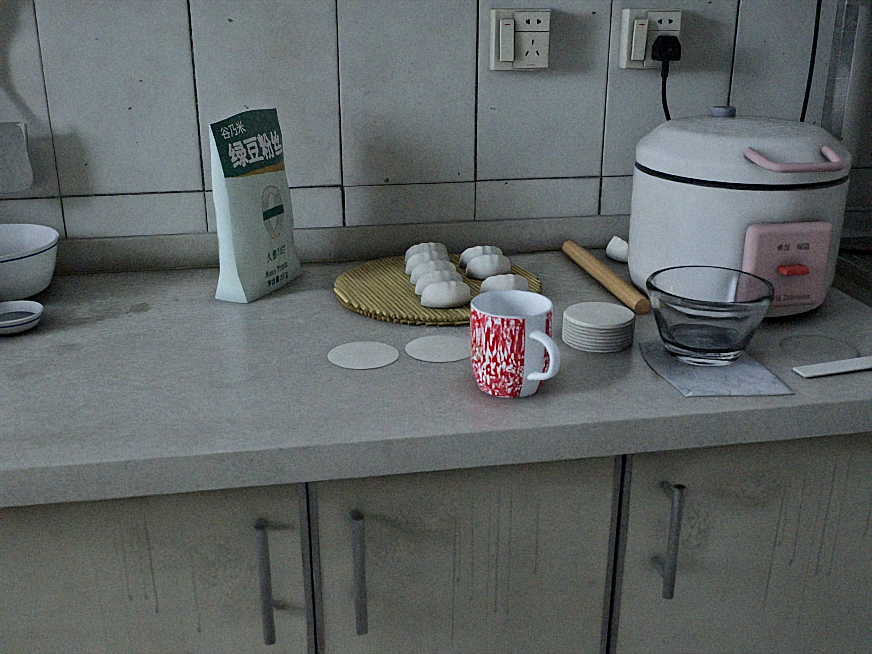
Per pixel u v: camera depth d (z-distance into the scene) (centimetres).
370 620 99.1
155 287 129.3
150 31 127.0
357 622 93.8
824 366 102.1
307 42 131.1
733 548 104.3
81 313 119.4
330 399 95.4
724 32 141.1
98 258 134.8
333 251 140.6
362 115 136.0
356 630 94.4
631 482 98.7
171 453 84.6
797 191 108.8
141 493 85.0
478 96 138.1
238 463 85.7
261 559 89.1
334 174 138.3
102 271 135.3
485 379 95.4
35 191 131.7
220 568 93.7
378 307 118.5
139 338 111.2
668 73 141.8
